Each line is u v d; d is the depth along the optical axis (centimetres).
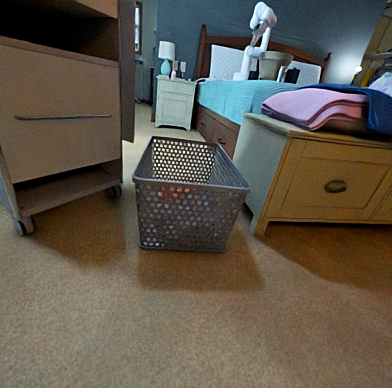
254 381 44.0
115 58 75.6
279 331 54.3
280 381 44.6
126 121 97.1
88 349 44.9
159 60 272.5
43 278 58.3
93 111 74.1
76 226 79.5
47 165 67.3
